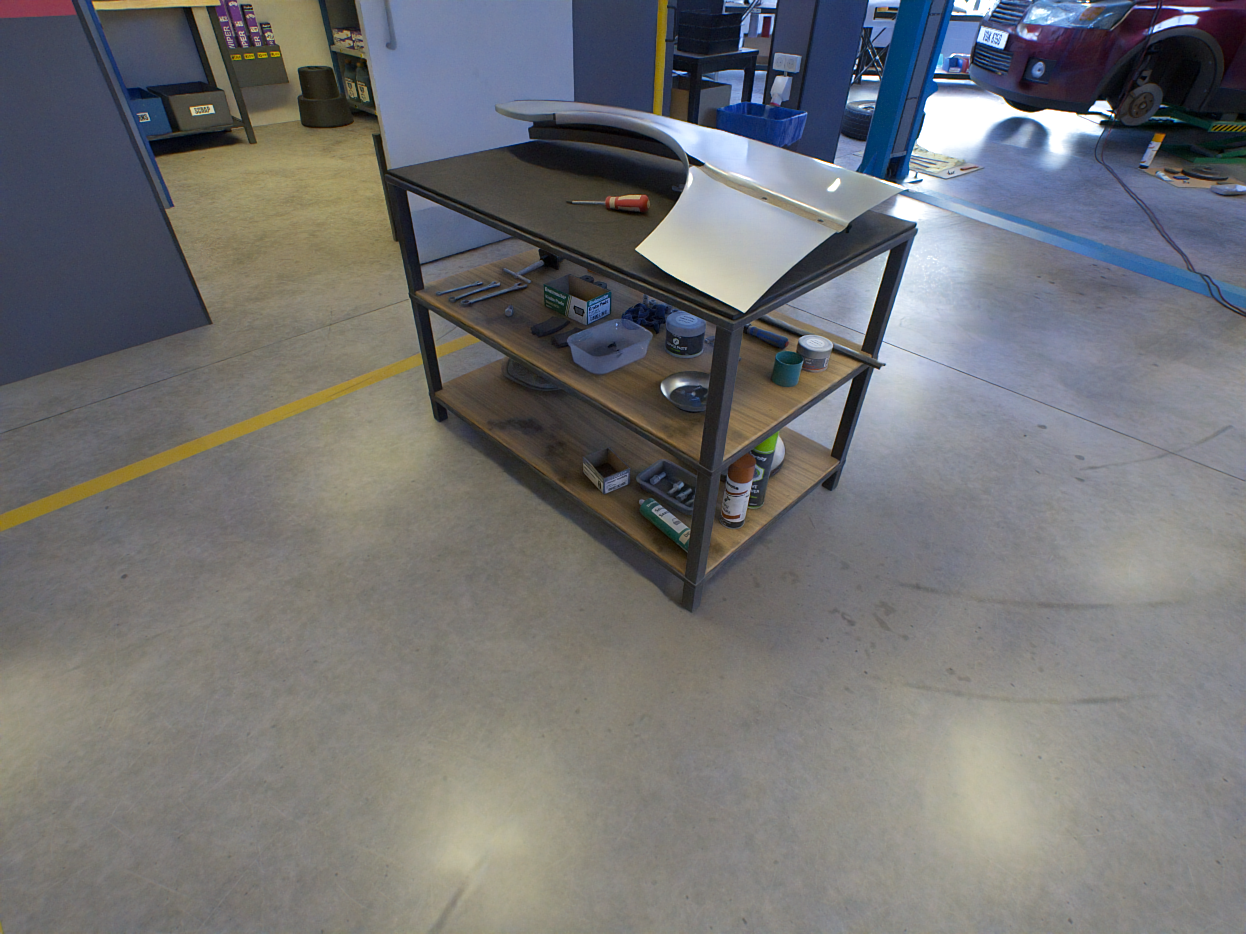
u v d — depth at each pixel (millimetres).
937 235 3719
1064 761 1334
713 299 1141
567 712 1393
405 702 1403
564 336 1687
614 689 1438
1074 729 1389
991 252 3532
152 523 1803
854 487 1988
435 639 1529
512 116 1728
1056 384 2482
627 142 1812
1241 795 1288
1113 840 1218
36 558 1695
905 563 1749
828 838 1210
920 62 4005
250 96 5251
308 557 1719
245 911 1100
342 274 3121
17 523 1791
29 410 2203
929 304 3007
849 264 1314
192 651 1490
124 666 1456
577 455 1886
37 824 1198
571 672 1469
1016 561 1764
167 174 4292
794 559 1752
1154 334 2823
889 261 1531
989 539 1827
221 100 4693
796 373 1521
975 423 2268
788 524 1856
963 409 2335
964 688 1460
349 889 1128
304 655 1488
